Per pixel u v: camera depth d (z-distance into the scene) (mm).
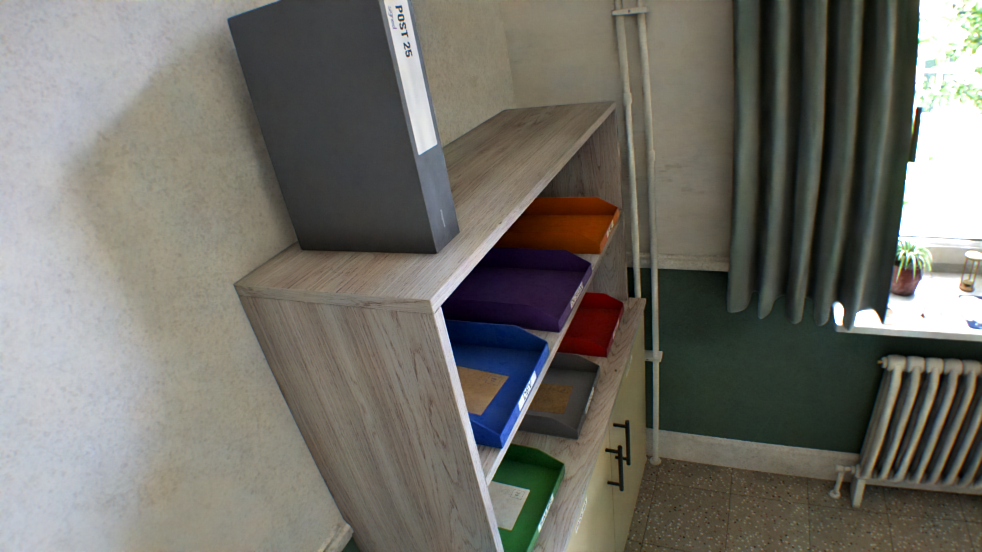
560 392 1405
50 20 492
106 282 587
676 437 2113
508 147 1176
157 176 641
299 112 694
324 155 714
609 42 1489
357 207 737
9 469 481
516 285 1284
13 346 488
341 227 769
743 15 1167
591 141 1533
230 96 734
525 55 1609
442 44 1267
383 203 714
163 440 663
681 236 1698
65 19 507
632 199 1655
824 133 1326
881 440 1587
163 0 617
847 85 1121
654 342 1886
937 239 1556
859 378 1667
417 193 683
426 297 617
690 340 1876
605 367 1470
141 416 633
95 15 539
